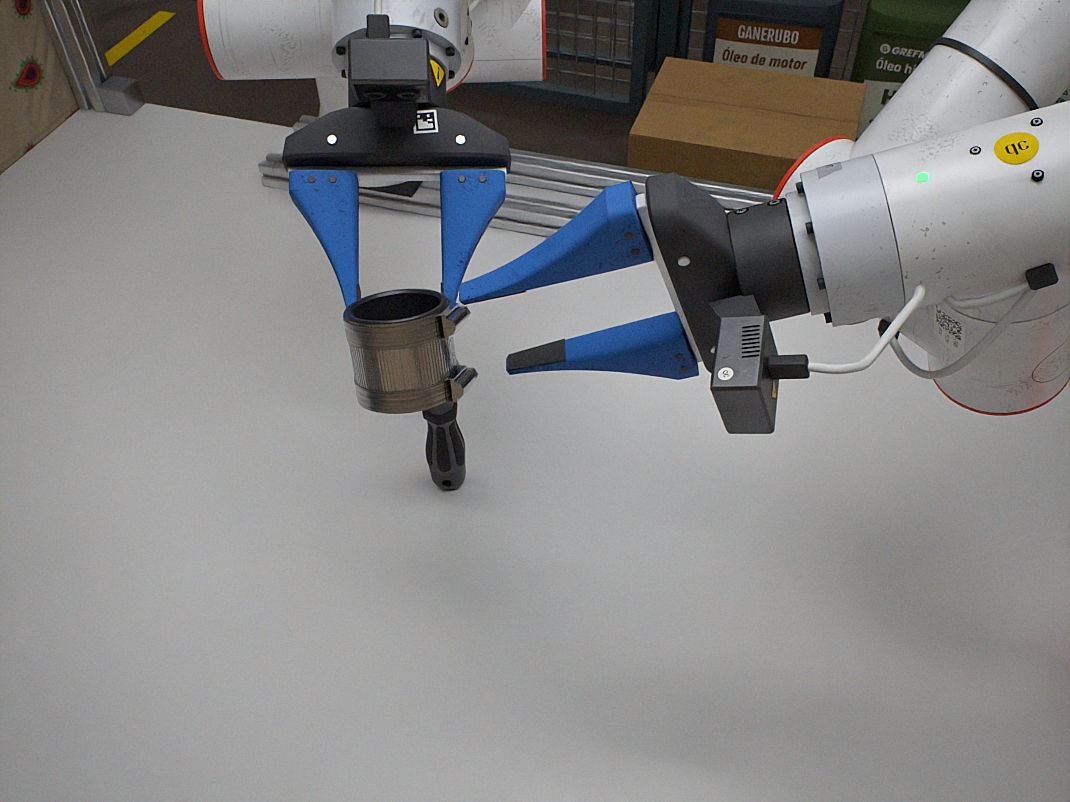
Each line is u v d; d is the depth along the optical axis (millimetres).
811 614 773
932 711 716
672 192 458
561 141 2568
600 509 847
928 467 872
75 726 721
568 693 731
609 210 459
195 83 2811
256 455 897
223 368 976
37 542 835
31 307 1045
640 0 2344
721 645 756
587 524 836
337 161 578
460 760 698
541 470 878
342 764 697
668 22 2520
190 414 934
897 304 468
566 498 856
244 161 1229
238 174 1210
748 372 444
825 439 897
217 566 814
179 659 757
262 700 732
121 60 2911
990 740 701
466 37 719
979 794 675
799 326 1002
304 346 995
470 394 945
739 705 722
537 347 566
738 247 476
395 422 921
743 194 1116
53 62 1264
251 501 860
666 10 2499
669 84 1954
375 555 819
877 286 458
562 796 679
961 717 713
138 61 2905
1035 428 901
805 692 728
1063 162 426
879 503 846
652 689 732
